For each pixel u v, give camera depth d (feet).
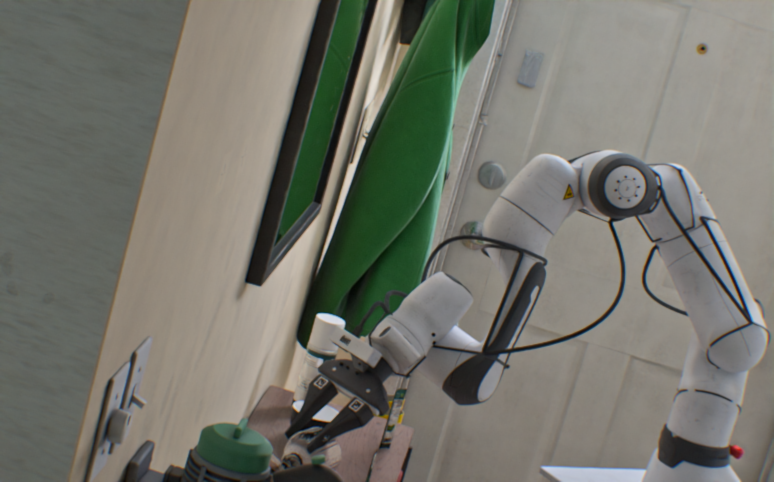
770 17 14.252
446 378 10.640
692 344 11.264
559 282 14.803
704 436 11.074
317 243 12.334
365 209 12.392
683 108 14.451
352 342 10.305
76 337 6.189
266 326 10.801
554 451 15.055
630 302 14.769
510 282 10.608
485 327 14.950
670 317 14.755
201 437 7.390
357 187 12.454
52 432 6.259
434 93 12.281
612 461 15.027
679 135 14.492
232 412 10.379
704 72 14.384
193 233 7.328
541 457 15.095
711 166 14.511
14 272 6.172
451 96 12.314
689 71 14.395
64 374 6.217
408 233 12.472
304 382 11.440
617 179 10.589
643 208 10.681
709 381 11.123
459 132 14.204
